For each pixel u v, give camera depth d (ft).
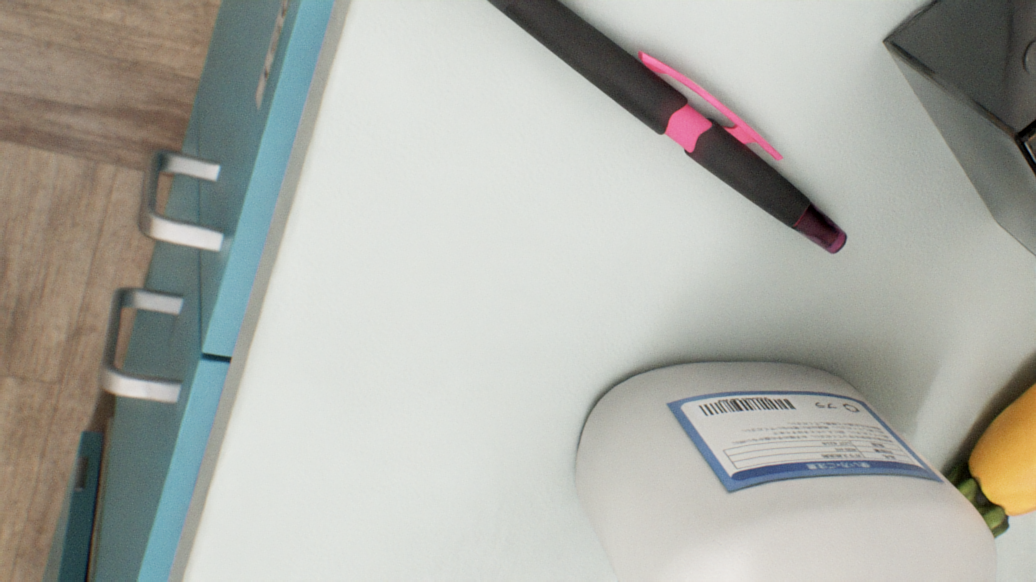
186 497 2.005
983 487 1.336
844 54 1.180
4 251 3.557
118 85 3.531
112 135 3.567
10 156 3.485
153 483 2.126
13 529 3.813
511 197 1.100
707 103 1.143
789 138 1.186
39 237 3.580
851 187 1.230
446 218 1.084
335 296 1.069
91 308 3.695
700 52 1.124
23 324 3.638
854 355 1.296
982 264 1.321
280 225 1.065
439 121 1.055
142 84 3.554
